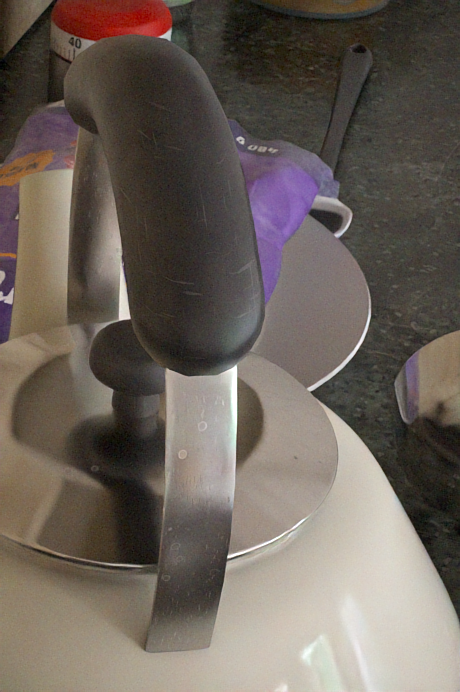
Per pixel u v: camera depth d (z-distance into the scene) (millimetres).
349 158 930
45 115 822
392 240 863
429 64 1041
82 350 446
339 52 1043
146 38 402
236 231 353
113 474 406
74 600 393
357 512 430
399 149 945
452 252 858
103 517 398
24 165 781
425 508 691
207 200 354
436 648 443
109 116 375
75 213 470
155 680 388
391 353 780
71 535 395
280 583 405
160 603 376
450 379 636
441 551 670
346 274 796
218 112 374
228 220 353
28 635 390
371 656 416
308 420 439
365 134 956
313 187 803
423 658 435
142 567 392
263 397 438
